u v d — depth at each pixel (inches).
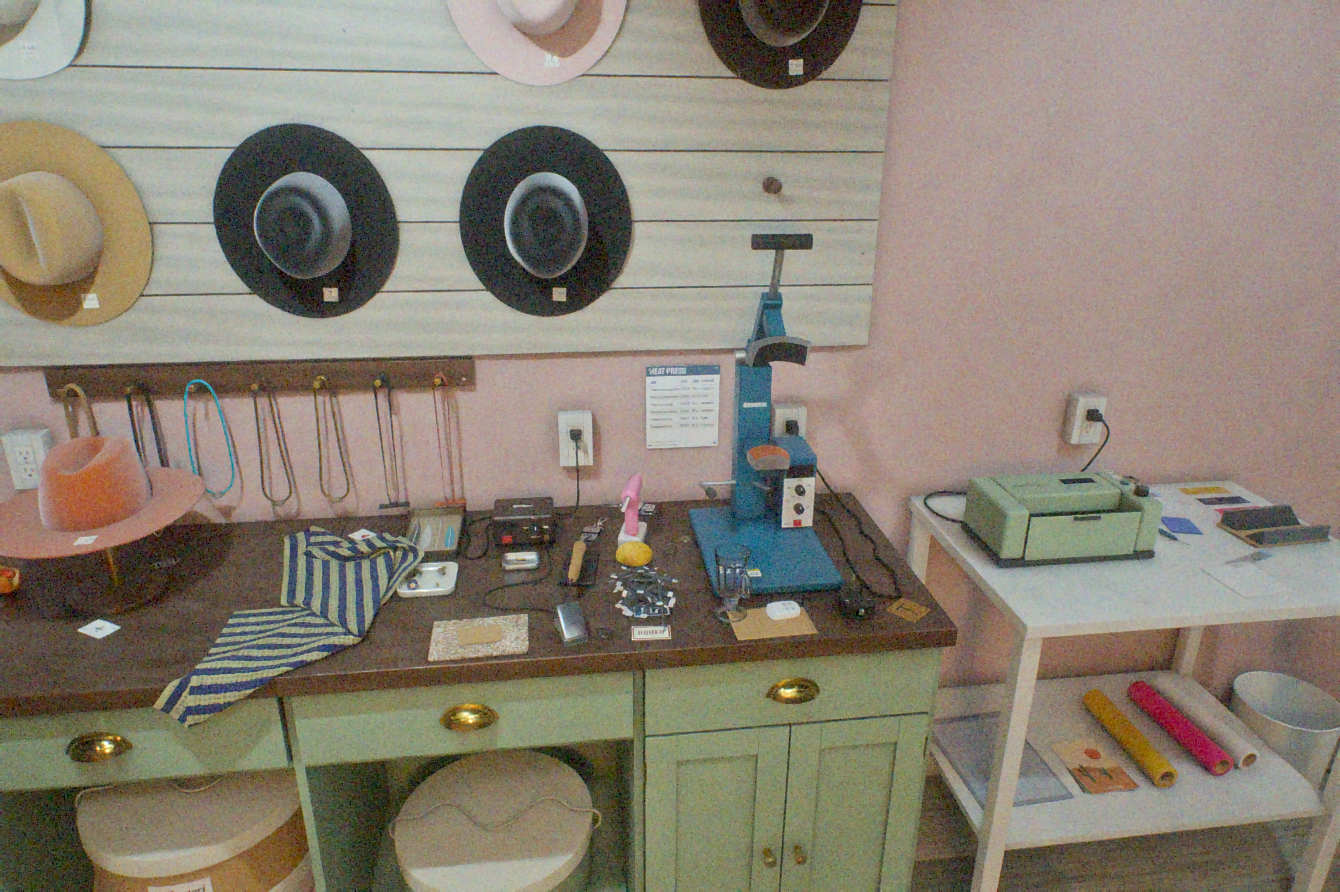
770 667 64.03
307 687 58.02
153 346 71.61
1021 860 89.61
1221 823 78.53
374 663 59.05
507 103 69.03
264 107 66.70
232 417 75.36
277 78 66.15
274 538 75.67
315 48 65.82
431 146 69.33
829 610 66.00
